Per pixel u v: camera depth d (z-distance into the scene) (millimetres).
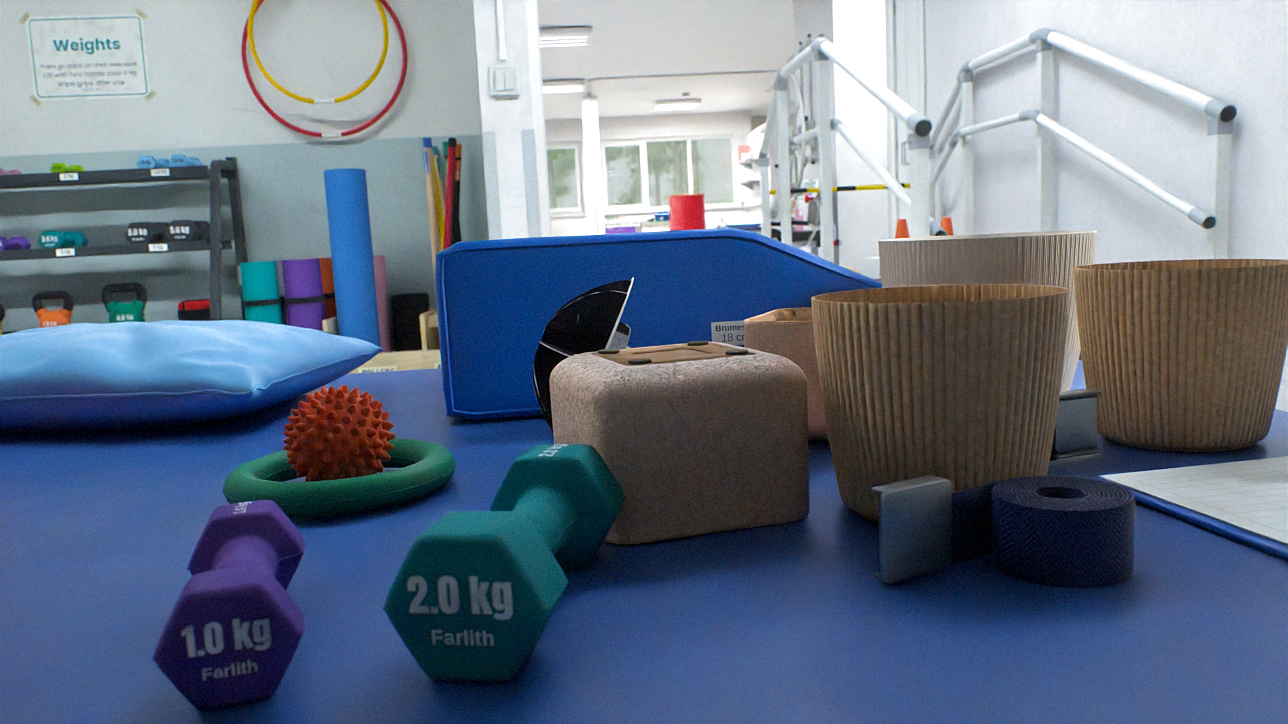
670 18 8553
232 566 454
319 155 3746
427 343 3456
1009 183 4221
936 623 444
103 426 1039
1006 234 1006
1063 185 3750
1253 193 2694
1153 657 398
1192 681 376
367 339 3468
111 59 3654
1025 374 550
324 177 3415
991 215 4426
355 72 3715
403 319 3661
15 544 652
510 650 401
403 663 431
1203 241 2923
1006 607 458
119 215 3730
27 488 817
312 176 3754
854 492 599
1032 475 571
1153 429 730
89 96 3668
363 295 3447
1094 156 3298
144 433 1043
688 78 11969
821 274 1020
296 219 3771
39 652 464
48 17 3624
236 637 394
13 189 3695
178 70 3676
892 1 5577
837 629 443
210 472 838
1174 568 495
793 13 8112
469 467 804
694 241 999
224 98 3698
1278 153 2589
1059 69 3728
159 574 571
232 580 400
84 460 923
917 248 874
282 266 3442
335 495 661
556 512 506
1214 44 2820
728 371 588
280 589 417
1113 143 3383
